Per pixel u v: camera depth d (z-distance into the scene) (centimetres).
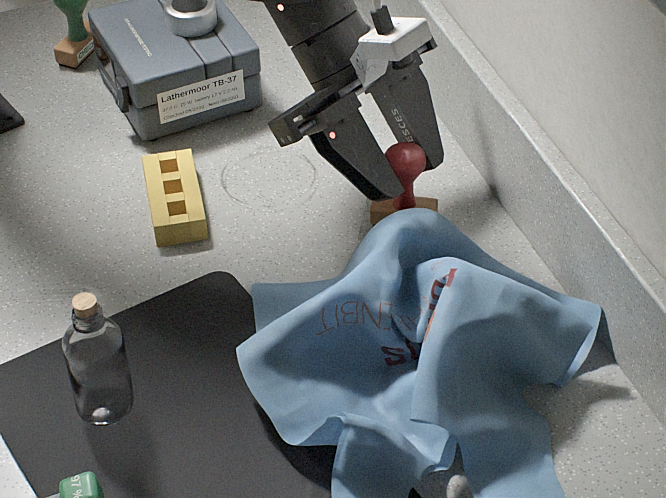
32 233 106.3
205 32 114.0
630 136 88.2
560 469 88.4
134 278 102.3
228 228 106.2
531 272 101.8
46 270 103.2
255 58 113.0
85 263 103.6
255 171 111.1
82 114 117.3
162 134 113.6
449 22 110.2
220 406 92.4
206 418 91.7
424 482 87.9
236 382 94.0
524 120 100.6
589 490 87.2
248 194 109.1
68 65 121.8
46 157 113.1
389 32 94.0
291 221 106.6
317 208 107.6
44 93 119.6
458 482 87.9
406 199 103.7
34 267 103.4
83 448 90.0
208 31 114.2
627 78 86.5
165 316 98.8
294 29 98.2
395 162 100.8
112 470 88.7
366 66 96.9
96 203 108.7
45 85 120.5
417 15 114.0
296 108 97.3
